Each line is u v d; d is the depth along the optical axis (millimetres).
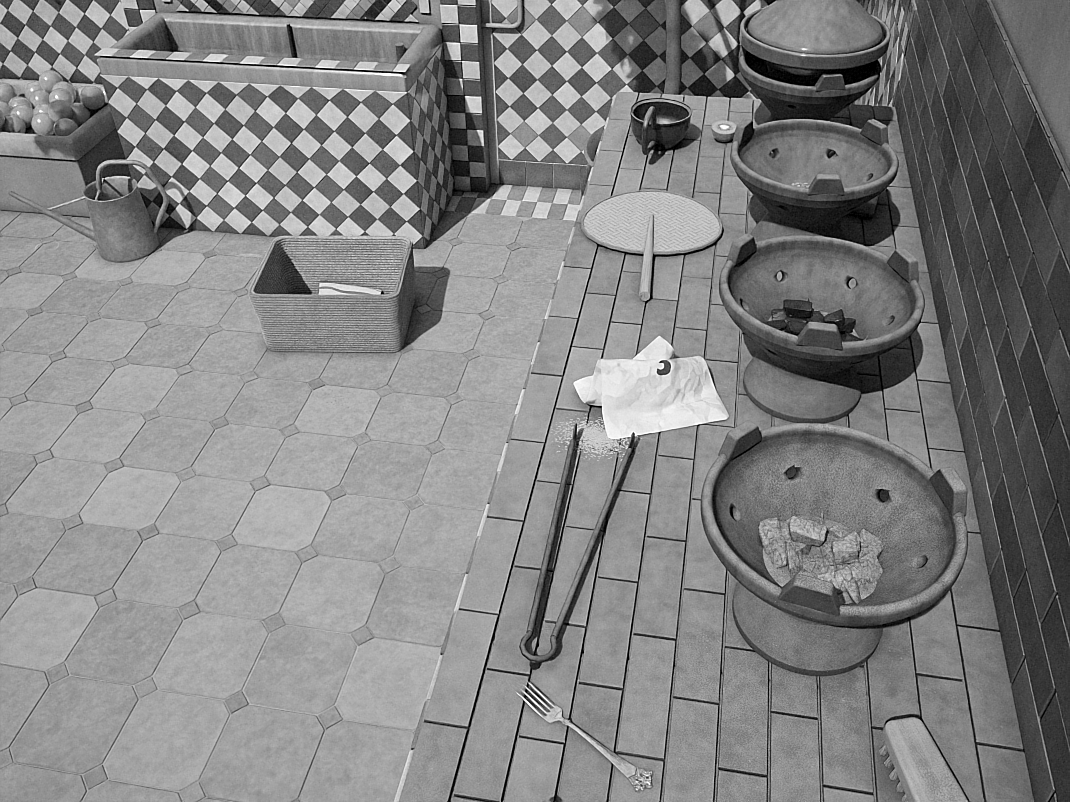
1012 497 1128
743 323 1306
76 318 3047
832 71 1839
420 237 3274
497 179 3630
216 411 2694
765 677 1088
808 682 1081
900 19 2243
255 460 2543
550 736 1040
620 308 1628
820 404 1390
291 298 2754
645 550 1230
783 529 1110
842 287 1438
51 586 2242
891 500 1102
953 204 1555
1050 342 1061
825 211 1593
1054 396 1035
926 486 1075
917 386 1466
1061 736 922
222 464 2534
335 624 2142
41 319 3047
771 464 1136
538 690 1076
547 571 1210
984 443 1258
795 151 1754
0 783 1880
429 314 3017
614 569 1209
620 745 1030
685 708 1061
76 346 2936
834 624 958
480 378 2775
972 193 1446
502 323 2974
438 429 2616
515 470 1345
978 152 1439
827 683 1080
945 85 1708
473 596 1183
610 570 1208
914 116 1948
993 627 1131
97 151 3474
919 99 1915
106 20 3516
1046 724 961
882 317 1378
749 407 1433
